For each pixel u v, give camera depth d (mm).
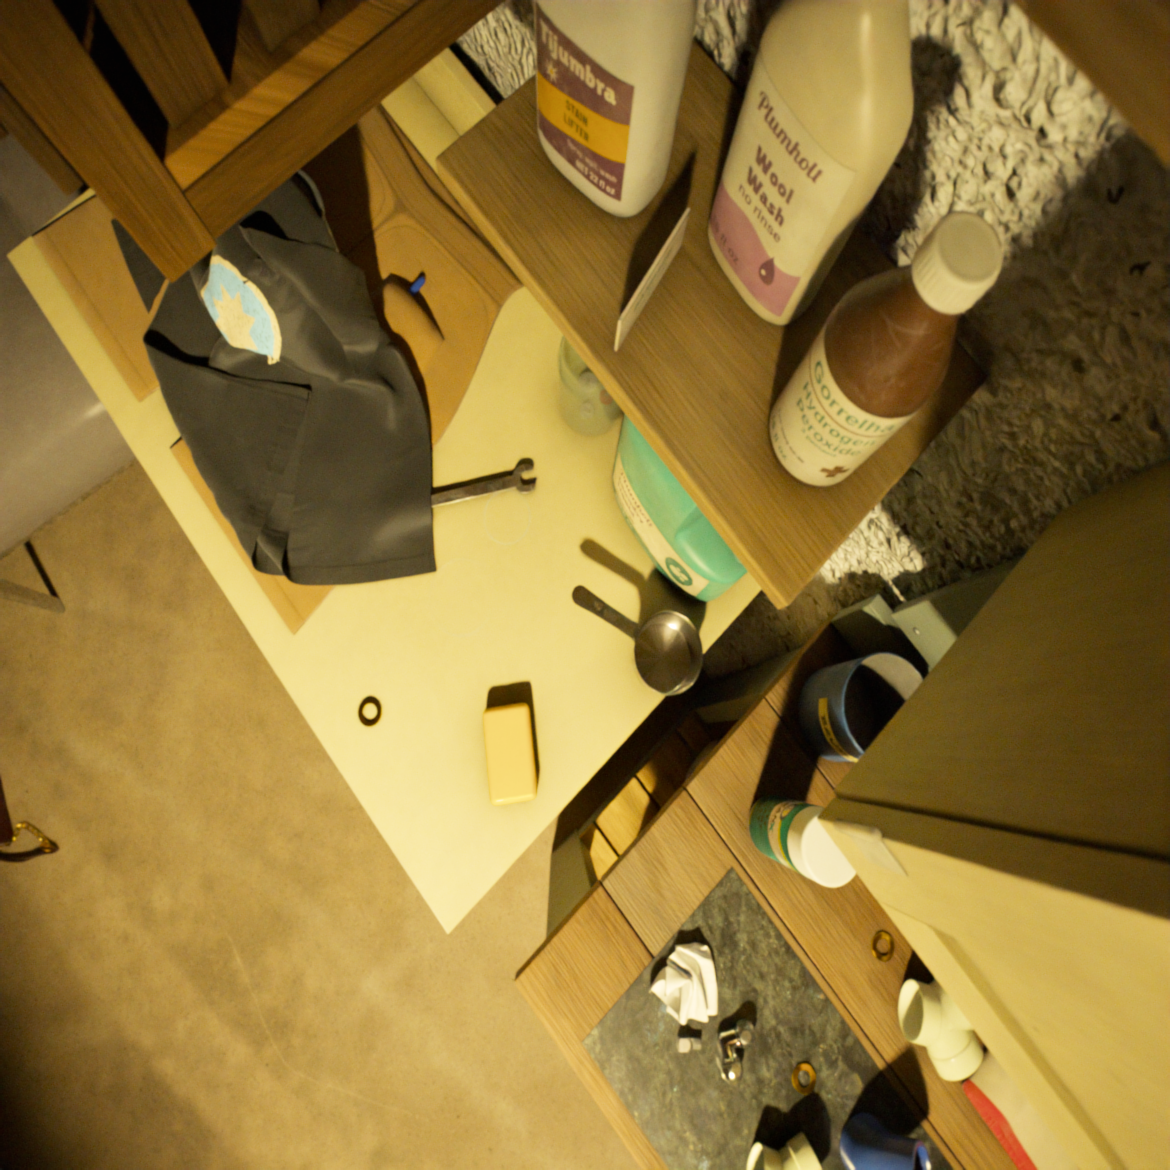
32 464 1291
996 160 389
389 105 908
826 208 365
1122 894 202
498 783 736
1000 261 279
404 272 861
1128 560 349
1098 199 353
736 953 785
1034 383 452
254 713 1647
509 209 481
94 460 1354
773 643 1176
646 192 459
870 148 327
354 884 1588
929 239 283
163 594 1688
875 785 399
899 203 459
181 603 1686
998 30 348
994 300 441
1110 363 399
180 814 1600
